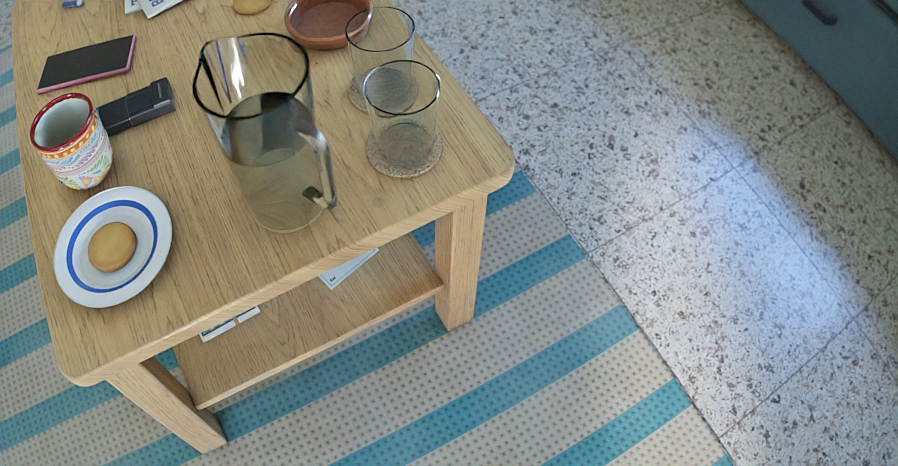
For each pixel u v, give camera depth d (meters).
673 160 1.266
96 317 0.619
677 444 0.967
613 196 1.220
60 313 0.621
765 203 1.213
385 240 0.687
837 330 1.064
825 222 1.189
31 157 0.733
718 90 1.373
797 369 1.028
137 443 0.966
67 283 0.623
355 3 0.843
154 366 0.736
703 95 1.363
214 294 0.635
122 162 0.724
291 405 1.010
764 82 1.393
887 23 1.102
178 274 0.646
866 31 1.164
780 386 1.014
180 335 0.622
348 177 0.708
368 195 0.696
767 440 0.965
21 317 1.079
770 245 1.162
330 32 0.822
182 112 0.763
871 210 1.205
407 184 0.703
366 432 0.988
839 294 1.103
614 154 1.273
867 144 1.303
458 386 1.028
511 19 1.481
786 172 1.255
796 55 1.452
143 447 0.963
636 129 1.307
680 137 1.298
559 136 1.295
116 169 0.719
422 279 0.961
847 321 1.072
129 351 0.601
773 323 1.077
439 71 0.790
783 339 1.059
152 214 0.669
